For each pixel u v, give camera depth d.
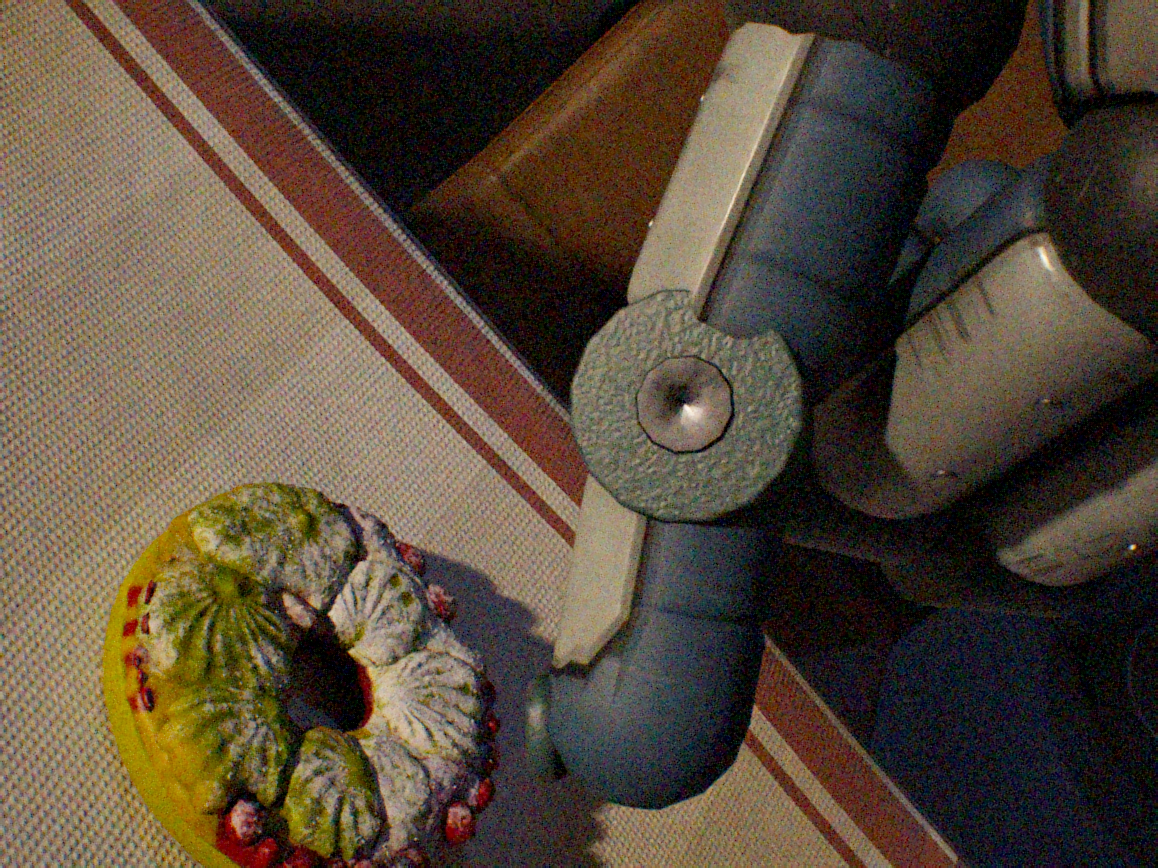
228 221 0.352
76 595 0.281
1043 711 2.153
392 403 0.361
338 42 1.757
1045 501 0.137
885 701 1.892
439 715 0.303
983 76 0.117
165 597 0.273
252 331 0.342
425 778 0.293
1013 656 2.169
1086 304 0.109
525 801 0.333
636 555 0.115
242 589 0.284
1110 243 0.104
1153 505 0.130
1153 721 2.202
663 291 0.115
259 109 0.373
